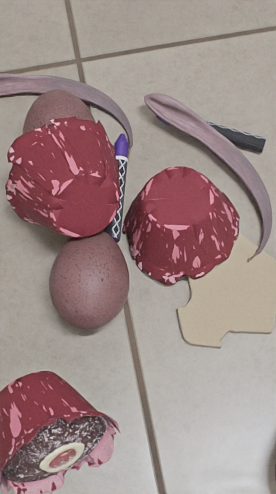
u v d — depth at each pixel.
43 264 0.647
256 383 0.615
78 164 0.576
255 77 0.699
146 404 0.612
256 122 0.685
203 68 0.702
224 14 0.719
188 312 0.626
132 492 0.590
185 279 0.641
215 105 0.690
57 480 0.592
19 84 0.689
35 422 0.532
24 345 0.626
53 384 0.562
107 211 0.593
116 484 0.592
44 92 0.688
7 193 0.620
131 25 0.717
